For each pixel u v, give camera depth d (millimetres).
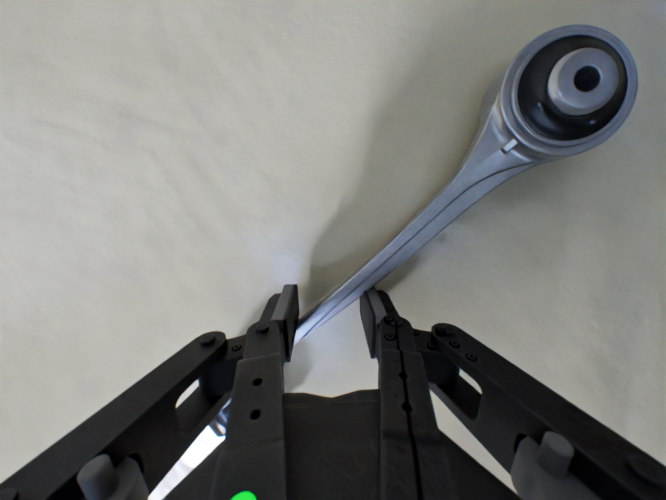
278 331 88
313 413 58
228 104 141
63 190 164
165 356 168
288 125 137
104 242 164
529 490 51
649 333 122
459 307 135
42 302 179
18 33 156
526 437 57
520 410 59
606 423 130
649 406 126
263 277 150
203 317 160
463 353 76
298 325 124
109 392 179
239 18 134
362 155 133
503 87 95
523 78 92
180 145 148
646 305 121
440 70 123
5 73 161
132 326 169
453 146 126
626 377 126
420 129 127
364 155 133
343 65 129
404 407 55
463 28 119
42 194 167
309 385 154
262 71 136
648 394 126
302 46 131
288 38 132
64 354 181
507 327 132
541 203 123
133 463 53
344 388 151
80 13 148
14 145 166
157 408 61
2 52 159
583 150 94
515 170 105
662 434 127
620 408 129
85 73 152
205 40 138
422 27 122
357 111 131
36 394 191
